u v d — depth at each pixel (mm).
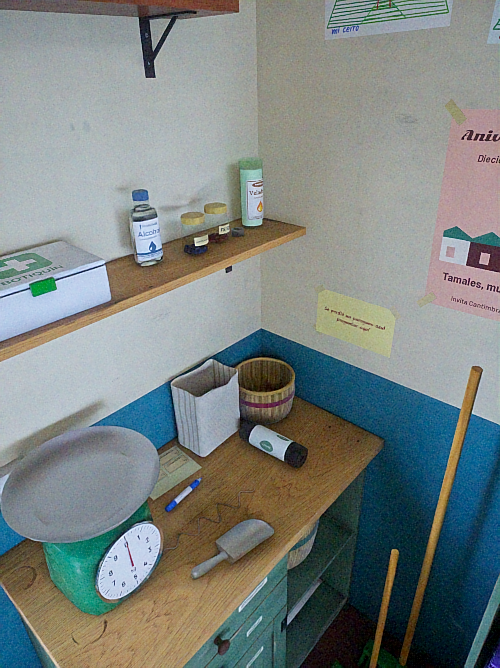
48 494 933
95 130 938
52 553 938
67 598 991
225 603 973
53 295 788
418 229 1079
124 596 969
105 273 845
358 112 1067
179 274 977
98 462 1005
